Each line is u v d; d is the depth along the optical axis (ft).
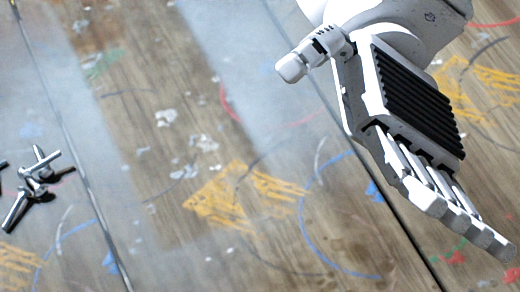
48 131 3.706
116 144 3.643
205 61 3.820
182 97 3.733
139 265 3.347
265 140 3.573
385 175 2.224
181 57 3.845
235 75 3.758
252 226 3.384
